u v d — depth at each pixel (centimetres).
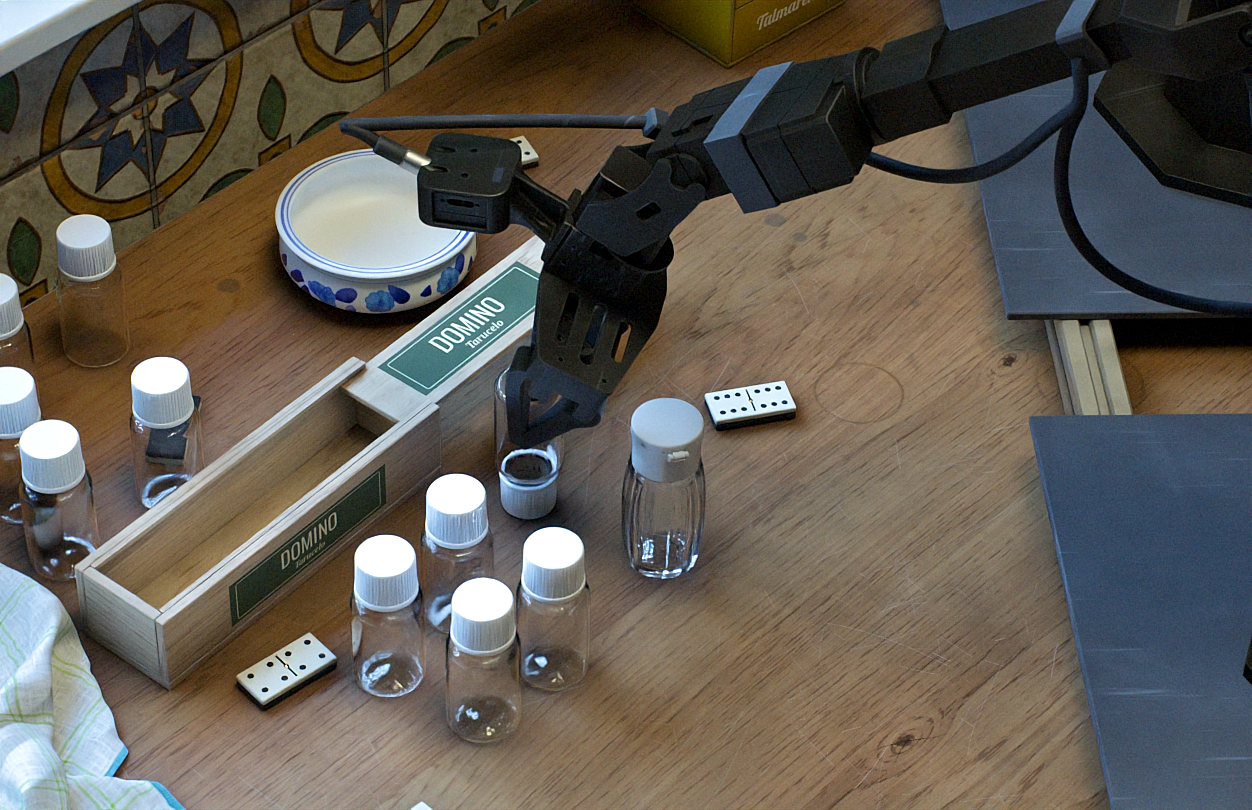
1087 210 182.0
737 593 163.1
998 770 154.5
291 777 152.8
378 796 152.1
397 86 195.2
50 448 157.1
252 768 153.2
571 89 195.5
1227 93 182.8
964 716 157.1
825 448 171.5
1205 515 163.2
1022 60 137.3
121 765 153.1
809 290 181.6
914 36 143.1
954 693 158.2
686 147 146.4
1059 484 164.6
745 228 185.7
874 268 183.2
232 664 158.3
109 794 150.4
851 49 199.5
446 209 151.9
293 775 152.9
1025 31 138.3
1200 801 148.6
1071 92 190.6
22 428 160.9
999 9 196.9
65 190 182.7
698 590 163.1
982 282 182.5
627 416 173.0
